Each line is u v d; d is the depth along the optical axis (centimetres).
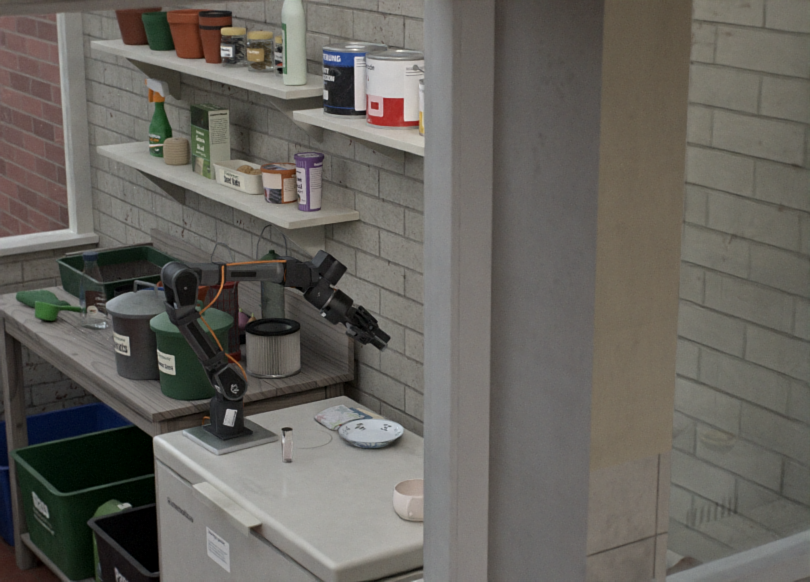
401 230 377.3
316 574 307.3
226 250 459.8
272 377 397.5
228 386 358.2
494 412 202.2
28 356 542.1
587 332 183.5
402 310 382.5
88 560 455.8
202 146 432.5
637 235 182.8
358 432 366.6
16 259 531.7
